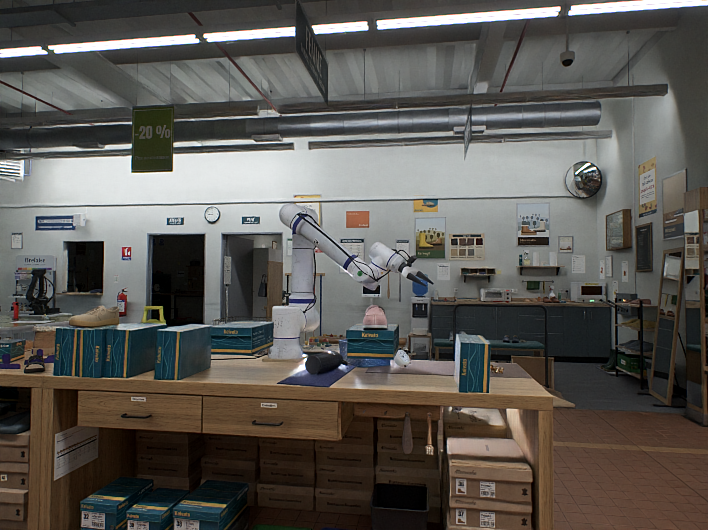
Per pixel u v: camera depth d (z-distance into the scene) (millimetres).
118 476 2650
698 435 3915
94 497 2207
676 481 3003
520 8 3807
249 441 2692
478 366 1913
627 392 5438
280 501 2625
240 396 2051
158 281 12977
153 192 9181
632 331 6577
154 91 7888
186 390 2089
